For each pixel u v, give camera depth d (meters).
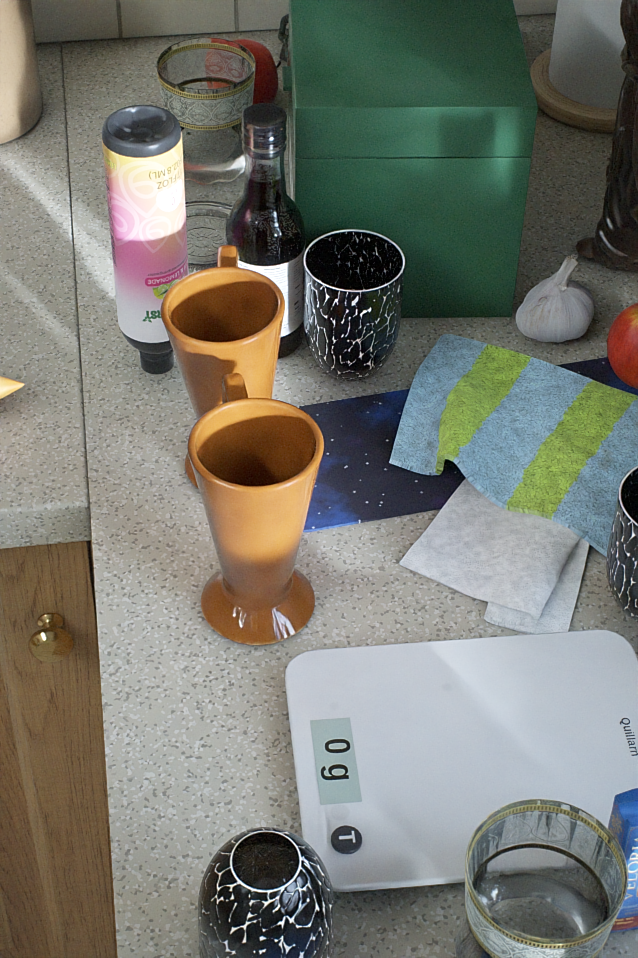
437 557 1.111
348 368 1.211
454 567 1.104
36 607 1.271
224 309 1.112
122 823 0.963
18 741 1.391
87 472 1.171
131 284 1.167
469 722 0.997
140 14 1.565
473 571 1.102
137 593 1.089
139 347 1.209
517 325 1.265
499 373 1.240
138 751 1.000
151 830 0.960
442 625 1.074
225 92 1.350
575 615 1.082
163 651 1.054
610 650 1.038
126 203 1.118
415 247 1.246
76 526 1.161
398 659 1.030
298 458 1.015
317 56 1.205
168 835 0.958
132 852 0.950
